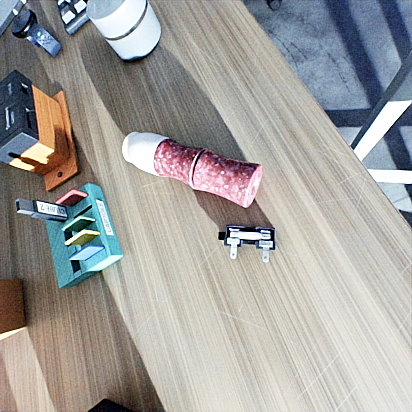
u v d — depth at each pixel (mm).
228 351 165
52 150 245
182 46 249
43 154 245
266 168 185
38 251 258
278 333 156
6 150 223
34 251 260
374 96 850
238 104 208
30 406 215
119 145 249
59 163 266
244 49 219
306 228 165
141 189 225
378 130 404
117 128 256
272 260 168
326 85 924
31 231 269
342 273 151
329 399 139
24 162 245
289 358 151
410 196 743
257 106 201
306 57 982
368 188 157
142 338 191
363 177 159
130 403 182
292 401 145
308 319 152
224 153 202
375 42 893
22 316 240
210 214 194
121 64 279
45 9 379
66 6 315
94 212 217
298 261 162
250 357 159
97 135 266
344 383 138
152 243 207
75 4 308
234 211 187
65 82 313
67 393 204
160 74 252
